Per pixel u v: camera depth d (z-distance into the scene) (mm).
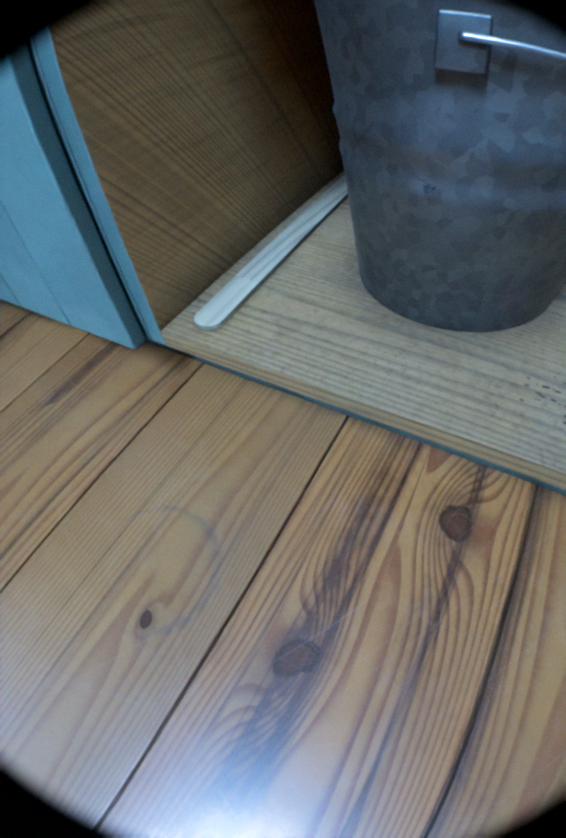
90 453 409
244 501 363
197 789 232
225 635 295
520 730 241
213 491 372
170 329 377
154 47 256
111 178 274
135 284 339
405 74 204
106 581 325
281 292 402
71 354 510
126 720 260
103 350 510
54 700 268
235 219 415
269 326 370
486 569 311
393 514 347
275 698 267
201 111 320
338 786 231
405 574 314
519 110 192
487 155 217
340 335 355
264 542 338
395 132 237
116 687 274
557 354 324
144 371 479
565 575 302
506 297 309
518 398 298
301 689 269
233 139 367
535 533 326
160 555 337
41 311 431
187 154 327
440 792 223
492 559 316
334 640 288
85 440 420
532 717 245
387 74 211
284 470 381
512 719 246
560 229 255
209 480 380
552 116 191
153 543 344
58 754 244
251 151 397
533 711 247
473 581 307
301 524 347
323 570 321
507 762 229
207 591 316
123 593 318
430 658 275
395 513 347
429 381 315
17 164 262
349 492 362
